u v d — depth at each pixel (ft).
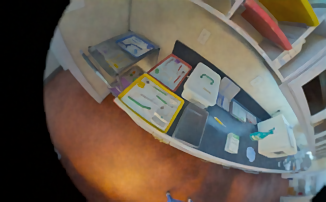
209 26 1.711
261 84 2.207
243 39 1.649
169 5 1.552
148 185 2.028
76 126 1.448
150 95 1.534
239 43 1.745
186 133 1.510
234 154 1.724
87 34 0.989
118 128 2.645
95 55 1.250
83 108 1.957
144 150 2.788
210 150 1.539
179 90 1.961
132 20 2.028
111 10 1.216
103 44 1.392
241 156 1.774
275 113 2.696
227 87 2.547
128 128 2.893
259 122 3.024
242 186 3.497
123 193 1.327
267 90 2.244
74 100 1.731
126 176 1.821
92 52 1.216
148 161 2.618
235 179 3.672
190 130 1.589
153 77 1.769
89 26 0.920
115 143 2.281
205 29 1.774
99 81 2.215
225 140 1.834
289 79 0.959
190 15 1.641
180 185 2.564
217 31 1.736
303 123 1.321
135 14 1.856
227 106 2.502
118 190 1.297
